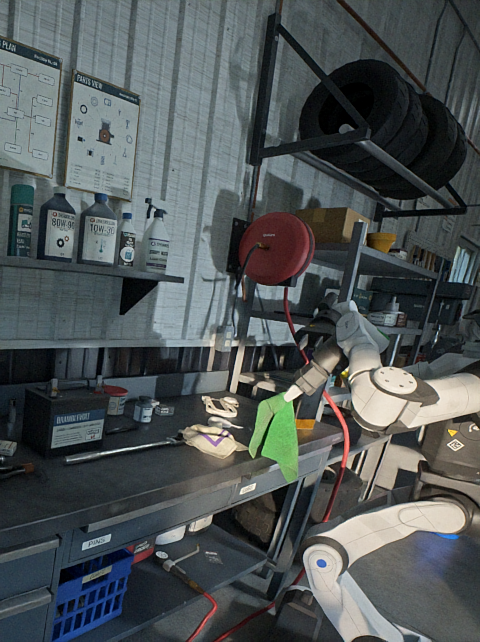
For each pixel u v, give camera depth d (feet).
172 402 5.441
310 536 3.965
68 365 4.878
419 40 6.881
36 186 4.078
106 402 3.653
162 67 4.339
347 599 3.738
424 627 5.000
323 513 5.673
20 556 2.623
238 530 6.811
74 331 4.796
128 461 3.536
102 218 3.922
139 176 4.624
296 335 3.932
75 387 3.758
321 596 3.843
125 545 3.276
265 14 4.847
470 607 5.352
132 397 5.351
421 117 4.810
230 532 6.748
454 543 6.996
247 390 6.874
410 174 5.233
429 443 3.075
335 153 4.967
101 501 2.856
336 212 5.025
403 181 5.651
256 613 5.254
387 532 3.403
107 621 4.399
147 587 4.974
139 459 3.588
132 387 5.301
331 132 5.401
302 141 4.655
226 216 5.494
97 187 4.317
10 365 4.521
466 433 2.822
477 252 12.107
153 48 4.226
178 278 4.366
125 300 4.882
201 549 5.776
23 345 4.453
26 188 3.472
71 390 3.699
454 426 2.867
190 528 6.079
